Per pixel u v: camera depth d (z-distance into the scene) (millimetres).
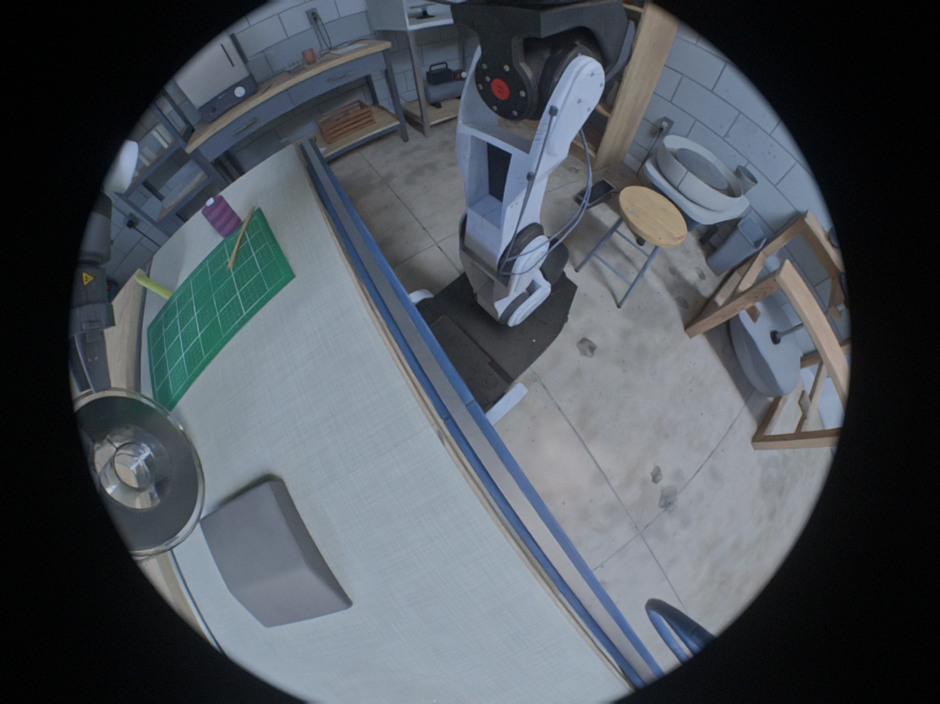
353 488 227
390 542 208
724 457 871
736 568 647
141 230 1181
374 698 133
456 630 172
